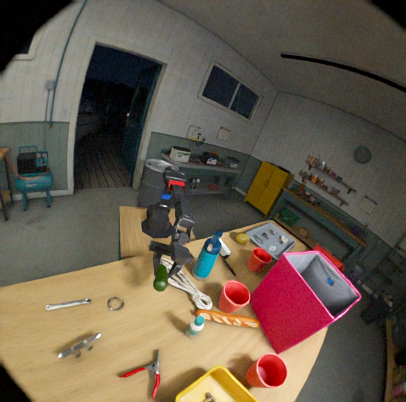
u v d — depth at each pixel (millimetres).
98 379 255
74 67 1071
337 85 1871
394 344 1352
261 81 2948
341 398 880
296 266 672
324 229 3288
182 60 1843
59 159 1592
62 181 1769
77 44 902
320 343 575
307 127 3195
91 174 2612
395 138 2045
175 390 313
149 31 1295
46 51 705
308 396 913
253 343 515
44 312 307
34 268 969
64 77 1067
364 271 2534
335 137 2848
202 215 2888
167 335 446
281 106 3481
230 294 649
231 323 542
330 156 2995
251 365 440
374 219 2568
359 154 2583
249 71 2619
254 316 620
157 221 963
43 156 1254
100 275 512
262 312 599
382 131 2190
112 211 2069
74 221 1627
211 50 1954
